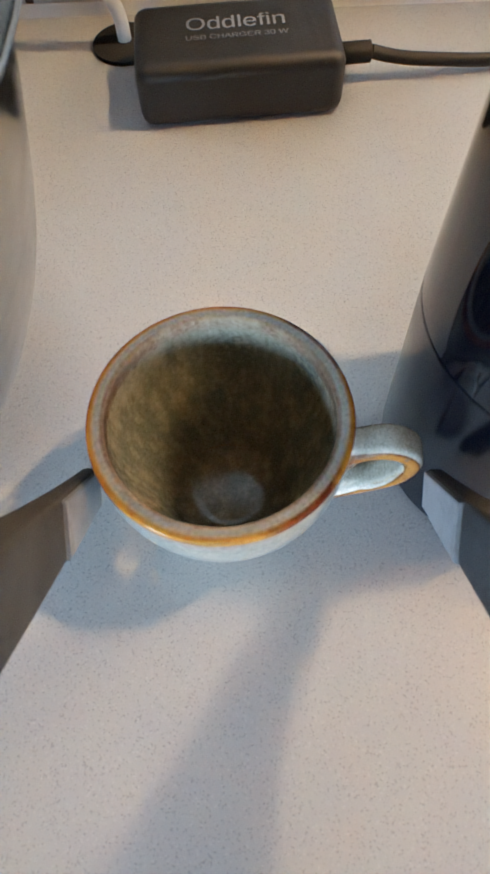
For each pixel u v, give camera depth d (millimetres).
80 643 194
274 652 191
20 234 139
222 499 205
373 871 167
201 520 201
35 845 171
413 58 294
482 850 168
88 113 299
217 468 209
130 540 208
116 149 288
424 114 292
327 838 170
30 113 300
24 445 224
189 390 191
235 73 272
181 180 278
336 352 237
